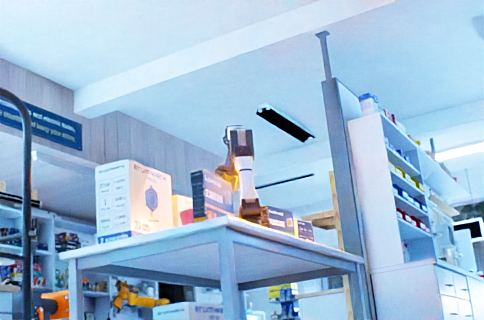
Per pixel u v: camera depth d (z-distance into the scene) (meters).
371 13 4.789
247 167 2.564
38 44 5.207
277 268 2.967
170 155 7.257
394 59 6.066
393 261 4.444
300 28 5.001
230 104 6.726
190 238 2.108
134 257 2.201
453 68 6.367
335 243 10.642
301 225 2.809
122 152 6.508
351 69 6.192
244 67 5.951
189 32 5.262
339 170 4.680
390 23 5.411
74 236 7.632
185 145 7.582
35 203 6.713
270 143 7.968
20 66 5.525
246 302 11.188
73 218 7.960
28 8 4.703
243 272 2.987
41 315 3.900
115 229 2.312
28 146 2.245
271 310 10.928
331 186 4.704
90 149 6.096
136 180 2.377
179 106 6.655
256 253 2.555
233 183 2.868
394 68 6.253
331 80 4.873
